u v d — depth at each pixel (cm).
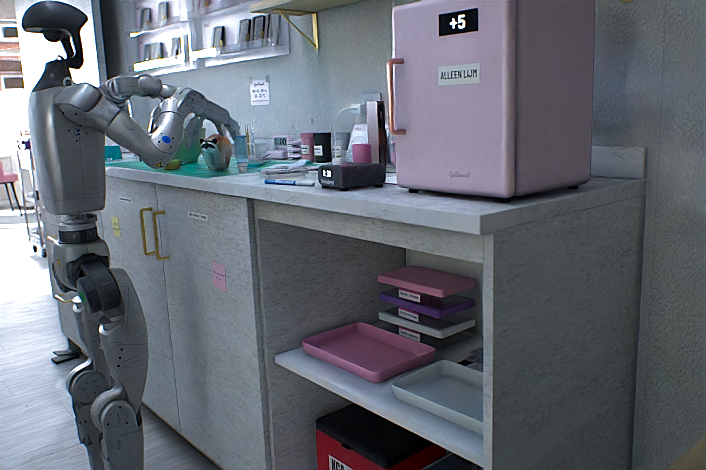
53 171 140.9
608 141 125.5
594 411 118.7
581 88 106.0
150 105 292.2
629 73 120.2
